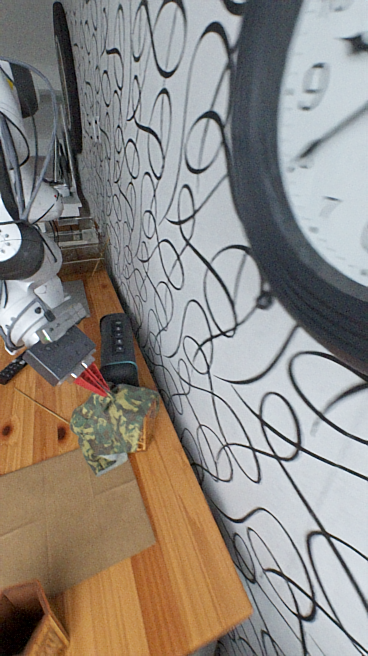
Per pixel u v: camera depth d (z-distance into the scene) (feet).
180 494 1.663
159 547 1.442
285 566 1.141
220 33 0.918
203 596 1.288
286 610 1.200
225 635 2.188
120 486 1.680
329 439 0.792
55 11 4.501
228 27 0.875
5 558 1.378
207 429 1.720
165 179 1.625
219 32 0.921
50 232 4.347
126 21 1.771
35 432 1.991
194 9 1.033
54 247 1.772
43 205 2.844
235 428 1.351
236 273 1.097
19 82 1.955
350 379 0.692
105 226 4.402
